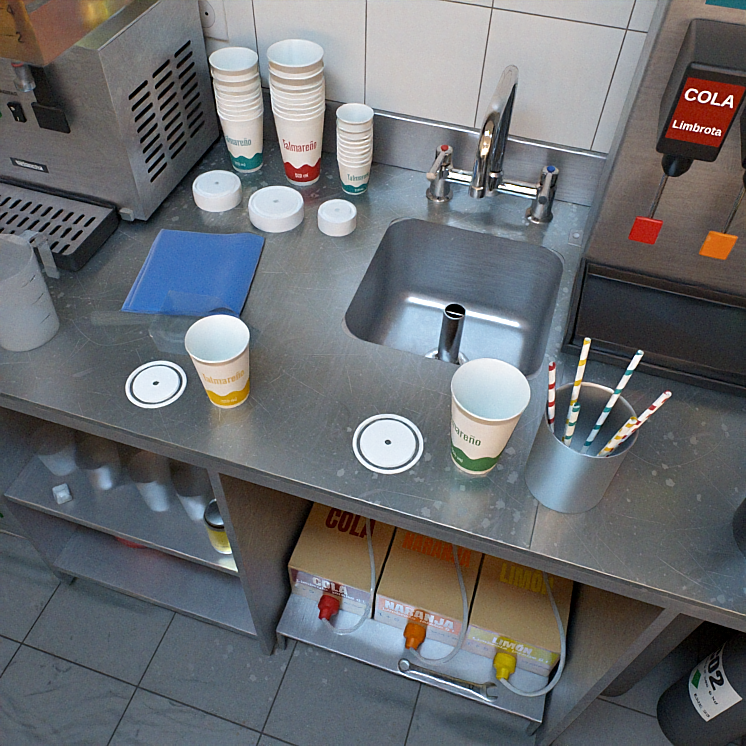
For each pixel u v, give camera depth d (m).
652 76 0.848
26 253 1.085
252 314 1.039
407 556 1.469
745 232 0.960
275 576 1.425
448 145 1.175
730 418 0.936
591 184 1.195
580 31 1.031
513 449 0.896
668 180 0.940
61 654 1.583
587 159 1.164
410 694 1.546
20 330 1.007
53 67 0.977
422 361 0.988
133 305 1.036
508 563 1.465
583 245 1.100
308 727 1.498
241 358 0.858
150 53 1.047
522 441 0.904
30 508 1.432
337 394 0.946
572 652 1.327
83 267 1.096
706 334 1.004
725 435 0.918
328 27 1.147
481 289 1.264
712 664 1.295
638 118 0.891
